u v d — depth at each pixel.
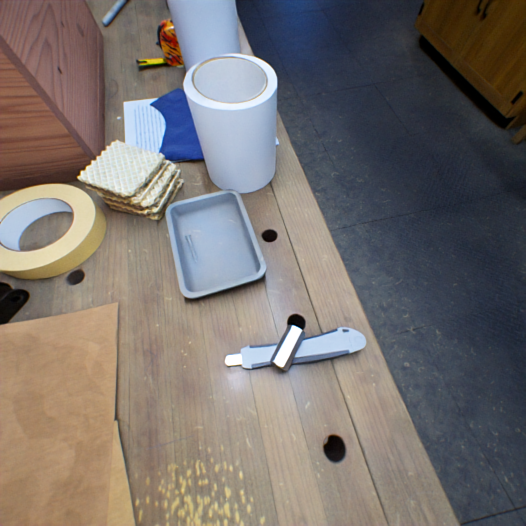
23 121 0.302
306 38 2.307
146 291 0.302
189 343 0.276
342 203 1.487
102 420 0.240
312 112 1.859
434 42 2.012
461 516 0.892
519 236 1.385
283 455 0.232
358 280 1.271
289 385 0.258
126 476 0.224
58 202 0.337
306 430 0.241
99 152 0.387
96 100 0.427
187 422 0.243
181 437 0.238
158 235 0.338
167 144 0.406
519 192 1.519
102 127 0.421
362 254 1.337
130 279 0.309
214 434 0.239
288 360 0.241
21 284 0.306
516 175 1.577
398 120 1.817
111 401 0.248
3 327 0.268
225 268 0.314
